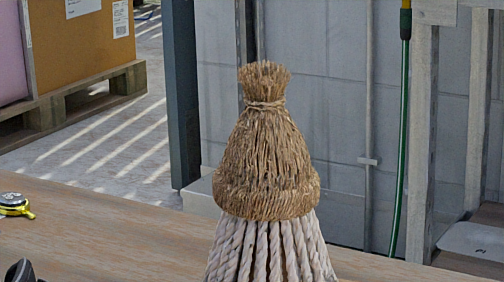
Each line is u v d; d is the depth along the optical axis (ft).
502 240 6.258
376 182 7.637
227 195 1.526
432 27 5.383
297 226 1.546
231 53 8.021
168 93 8.909
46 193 2.278
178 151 9.045
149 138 10.917
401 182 7.031
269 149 1.504
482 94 6.605
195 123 9.128
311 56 7.605
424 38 5.425
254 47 7.824
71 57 11.521
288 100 7.856
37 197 2.254
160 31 16.648
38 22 10.898
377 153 7.550
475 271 5.868
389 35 7.170
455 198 7.287
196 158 9.241
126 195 9.245
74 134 11.157
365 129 7.542
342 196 7.846
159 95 12.651
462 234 6.397
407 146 7.382
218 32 8.027
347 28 7.349
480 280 1.769
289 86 7.808
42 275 1.851
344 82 7.514
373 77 7.295
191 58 8.905
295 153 1.519
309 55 7.612
